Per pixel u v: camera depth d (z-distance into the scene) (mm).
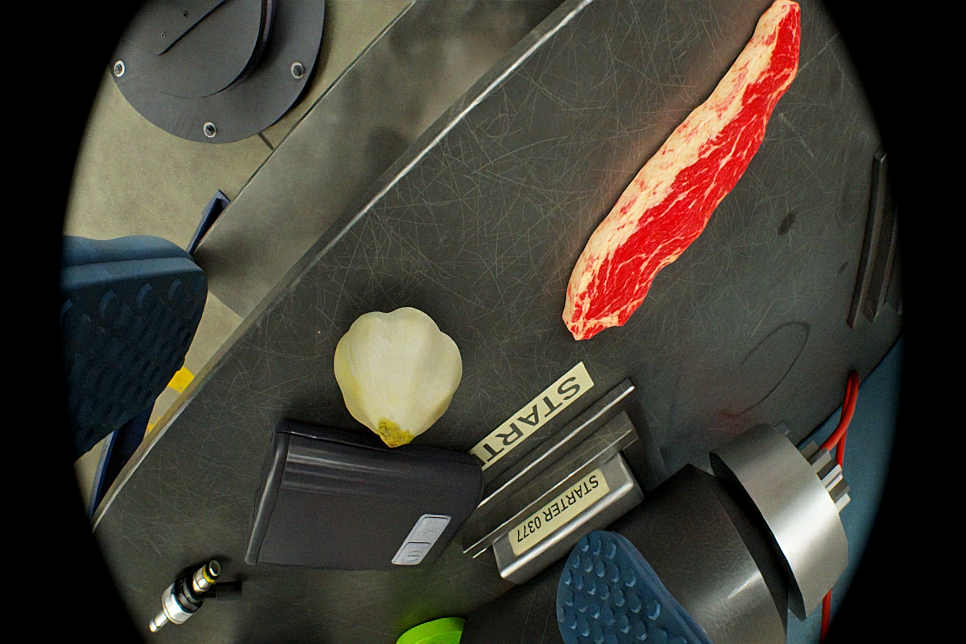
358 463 164
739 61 132
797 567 163
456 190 133
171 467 160
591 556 90
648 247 159
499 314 169
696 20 123
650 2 116
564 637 86
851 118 168
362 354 127
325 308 142
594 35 118
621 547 84
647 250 160
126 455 447
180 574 205
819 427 410
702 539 186
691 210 154
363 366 127
